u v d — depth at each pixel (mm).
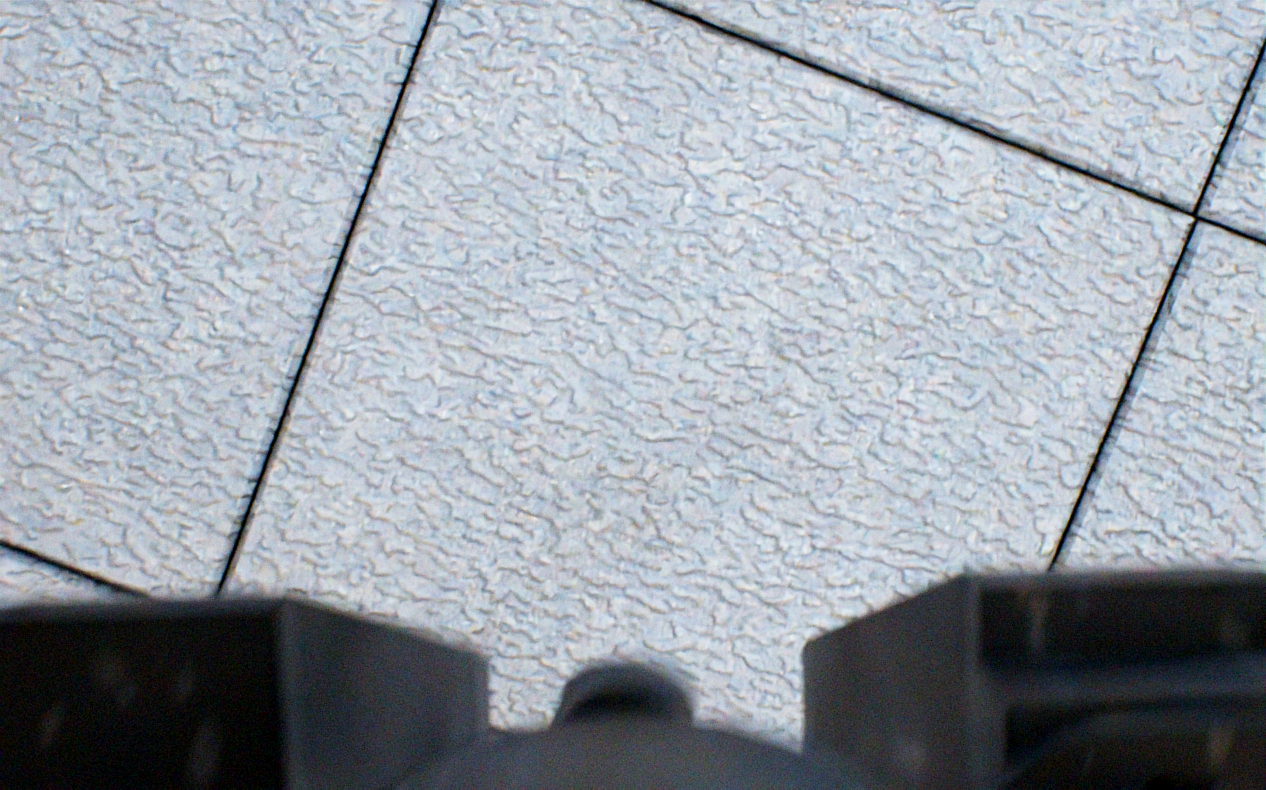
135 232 789
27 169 786
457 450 798
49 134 784
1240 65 777
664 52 779
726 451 797
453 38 779
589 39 779
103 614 144
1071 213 784
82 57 781
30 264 790
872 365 792
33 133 784
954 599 153
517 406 795
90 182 787
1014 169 783
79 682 145
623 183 785
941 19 776
